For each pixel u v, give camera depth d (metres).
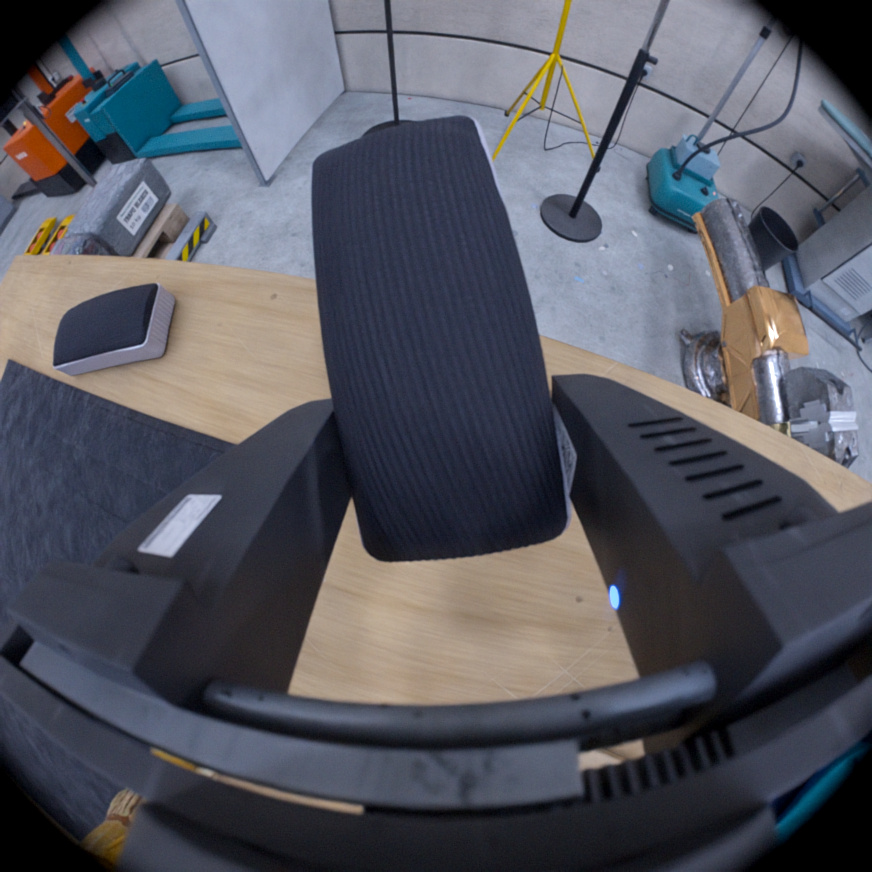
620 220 1.327
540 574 0.208
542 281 1.252
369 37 1.164
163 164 1.471
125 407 0.228
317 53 1.130
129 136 1.294
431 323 0.073
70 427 0.225
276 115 1.160
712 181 1.099
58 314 0.251
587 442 0.070
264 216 1.332
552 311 1.227
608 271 1.267
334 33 1.150
